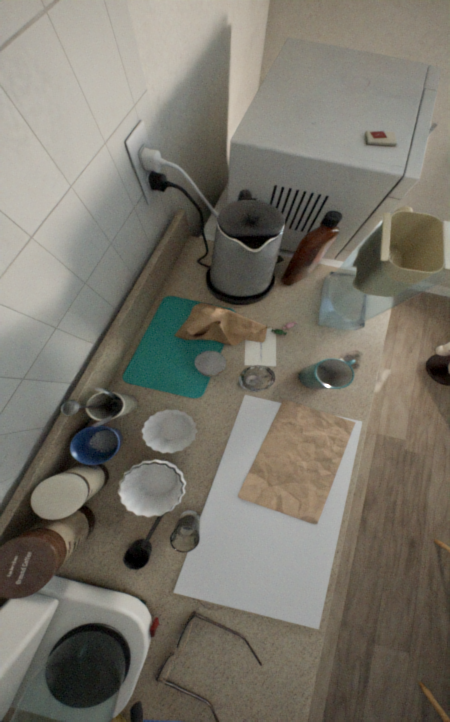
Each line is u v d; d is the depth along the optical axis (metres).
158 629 0.406
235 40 0.538
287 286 0.606
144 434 0.449
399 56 0.674
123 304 0.478
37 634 0.334
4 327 0.272
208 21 0.421
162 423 0.500
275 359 0.549
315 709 1.044
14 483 0.392
